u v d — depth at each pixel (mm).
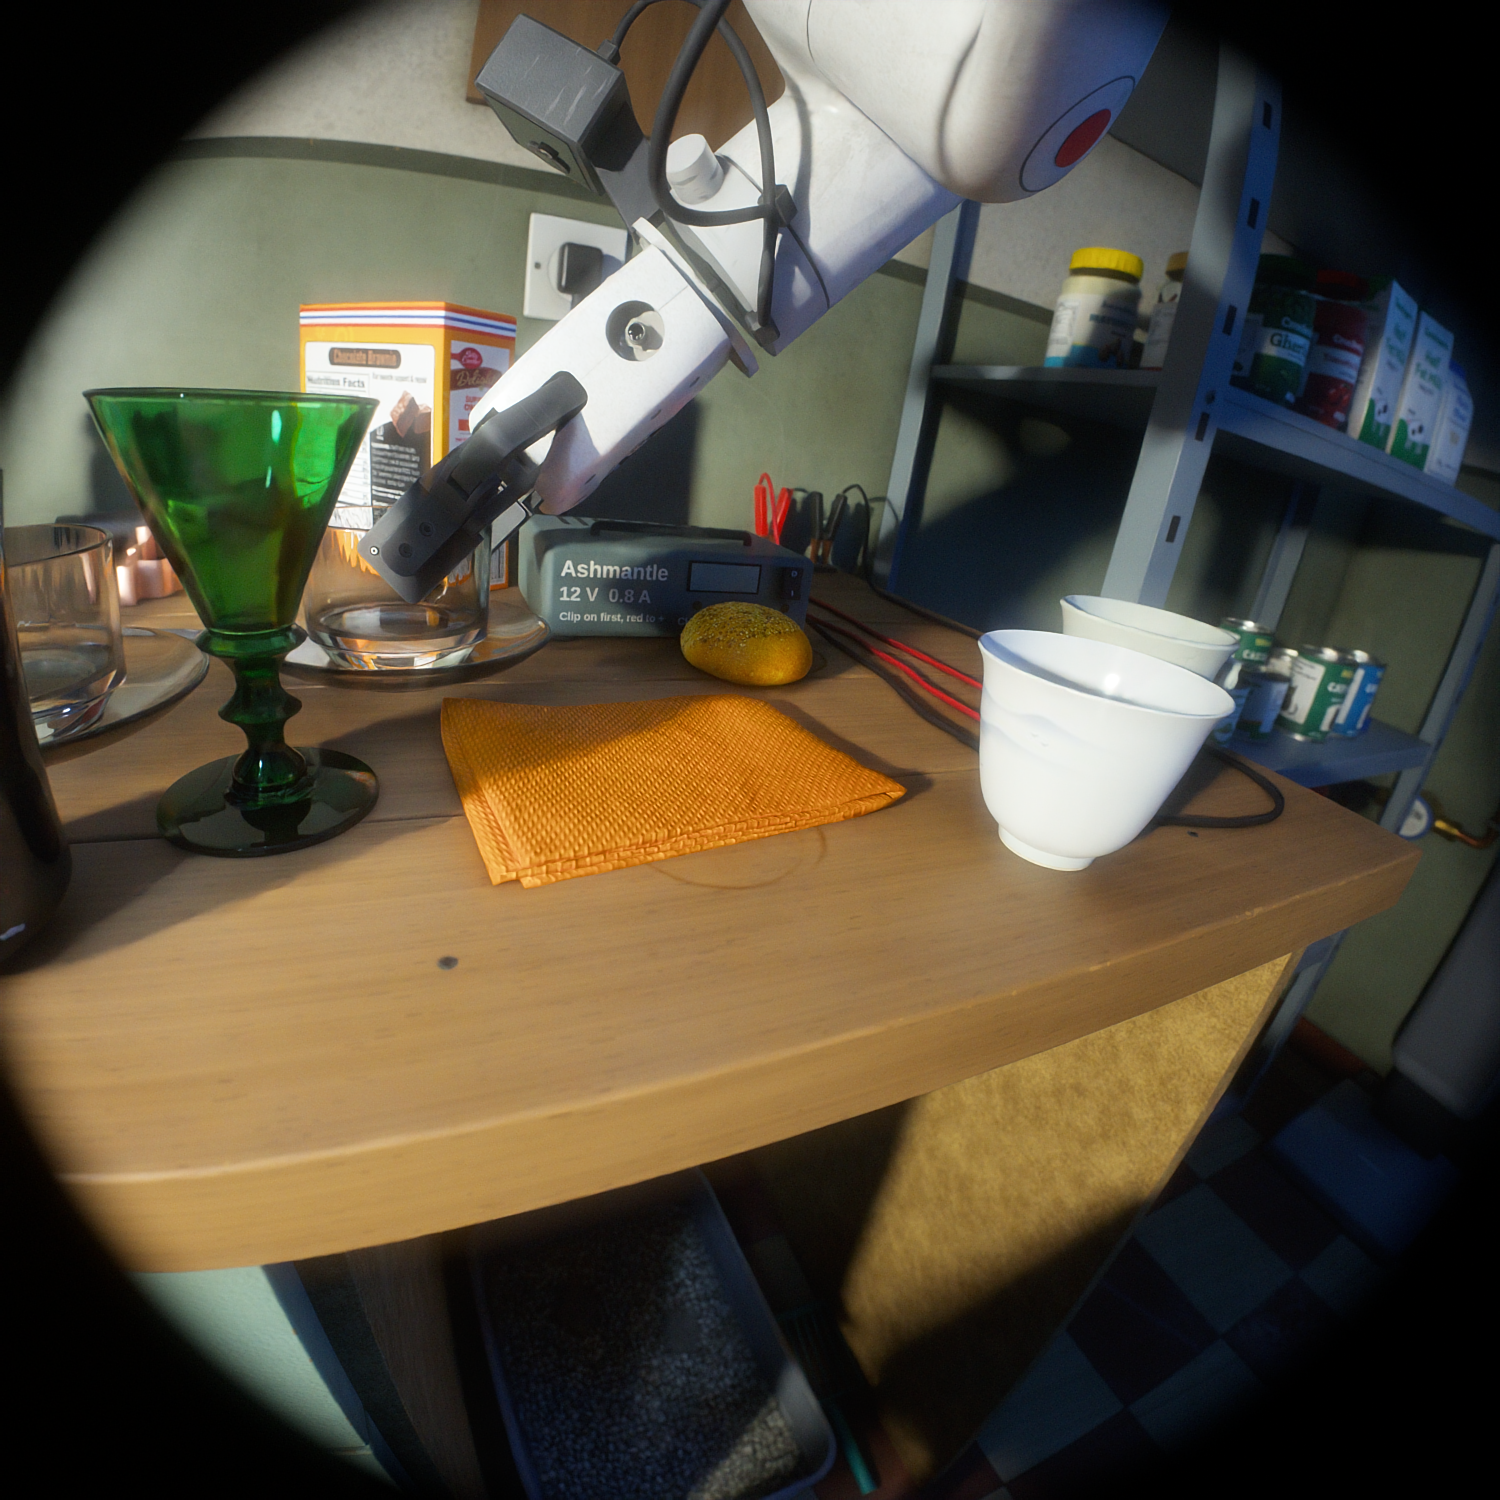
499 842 216
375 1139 128
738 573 440
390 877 201
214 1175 115
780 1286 899
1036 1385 801
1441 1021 1025
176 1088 127
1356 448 590
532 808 231
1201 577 1113
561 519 466
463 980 170
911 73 176
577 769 265
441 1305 581
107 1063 127
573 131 233
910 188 251
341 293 533
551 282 587
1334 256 893
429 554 269
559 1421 676
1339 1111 1167
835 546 818
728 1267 845
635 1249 876
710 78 558
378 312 421
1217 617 1173
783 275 258
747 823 245
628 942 191
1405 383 703
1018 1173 558
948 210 275
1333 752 849
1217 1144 1183
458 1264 857
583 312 247
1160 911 240
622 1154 156
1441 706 962
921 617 621
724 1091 161
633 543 420
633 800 247
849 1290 809
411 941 179
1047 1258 528
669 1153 162
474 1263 765
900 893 230
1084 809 231
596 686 361
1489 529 789
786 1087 170
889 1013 180
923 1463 674
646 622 429
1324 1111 1169
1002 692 237
